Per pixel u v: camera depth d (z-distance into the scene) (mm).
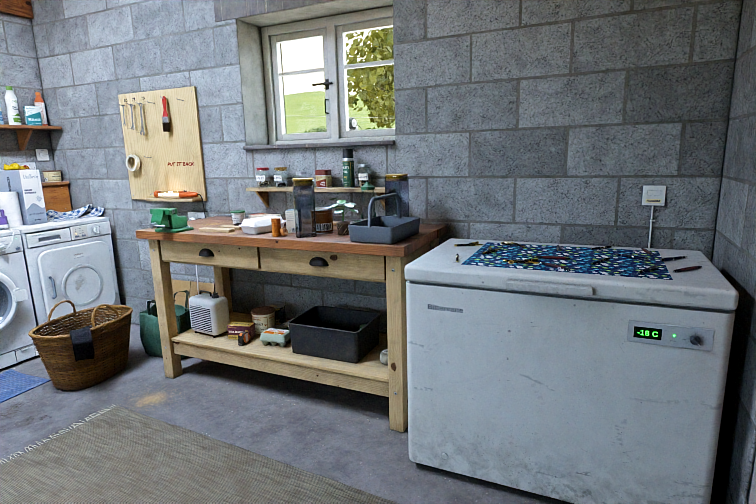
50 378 2725
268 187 2871
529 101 2247
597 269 1642
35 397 2653
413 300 1805
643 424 1544
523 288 1583
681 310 1435
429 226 2488
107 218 3554
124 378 2851
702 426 1473
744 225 1635
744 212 1645
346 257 2174
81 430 2306
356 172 2699
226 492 1851
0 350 2975
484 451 1803
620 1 2022
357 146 2666
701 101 1971
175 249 2624
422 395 1869
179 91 3097
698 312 1417
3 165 3485
